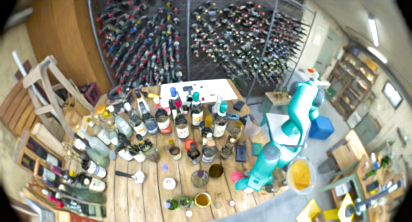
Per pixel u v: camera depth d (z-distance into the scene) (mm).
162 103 1011
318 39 1626
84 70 821
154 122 715
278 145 447
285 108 2108
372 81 1137
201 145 778
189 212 473
